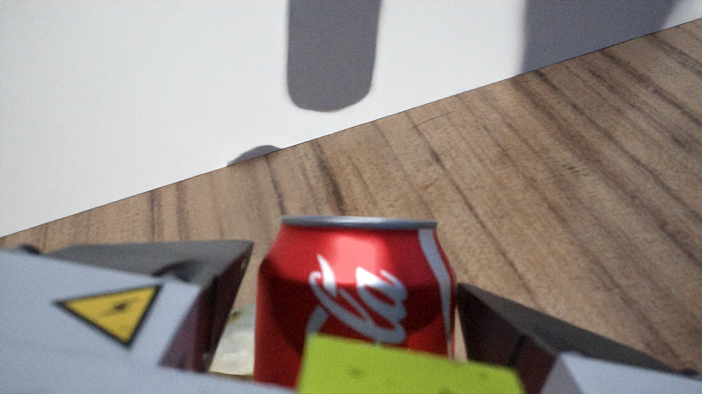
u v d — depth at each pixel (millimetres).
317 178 393
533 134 395
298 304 122
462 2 375
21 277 75
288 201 380
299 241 130
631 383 85
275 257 134
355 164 398
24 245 89
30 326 66
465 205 354
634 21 448
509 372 63
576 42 443
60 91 325
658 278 296
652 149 367
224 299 113
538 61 445
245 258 136
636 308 286
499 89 439
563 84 432
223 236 364
